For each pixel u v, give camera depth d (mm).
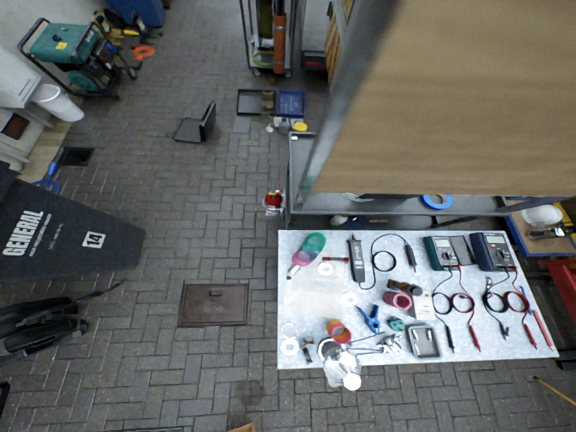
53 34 1595
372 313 689
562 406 1286
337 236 790
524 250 1507
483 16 160
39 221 791
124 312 1320
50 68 1863
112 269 1198
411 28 168
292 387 1230
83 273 1009
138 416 1134
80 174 1670
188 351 1263
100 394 1159
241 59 2367
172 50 2340
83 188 1626
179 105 2027
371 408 1217
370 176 454
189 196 1661
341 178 464
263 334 1325
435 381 1290
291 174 786
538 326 713
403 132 302
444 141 325
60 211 872
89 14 2241
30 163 1665
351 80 212
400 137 314
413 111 260
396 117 271
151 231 1531
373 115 267
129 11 2292
